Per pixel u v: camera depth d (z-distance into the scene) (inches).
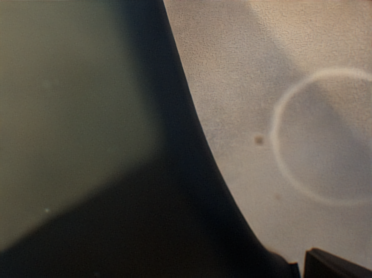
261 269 4.16
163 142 3.64
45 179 3.78
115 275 4.06
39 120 3.60
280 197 13.04
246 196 13.28
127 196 3.79
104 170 3.72
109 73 3.45
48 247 4.01
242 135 13.27
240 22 13.21
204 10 13.47
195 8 13.53
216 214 3.91
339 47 12.56
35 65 3.45
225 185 4.04
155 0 3.46
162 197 3.79
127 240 3.93
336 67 12.59
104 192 3.79
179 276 4.03
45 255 4.04
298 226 12.93
